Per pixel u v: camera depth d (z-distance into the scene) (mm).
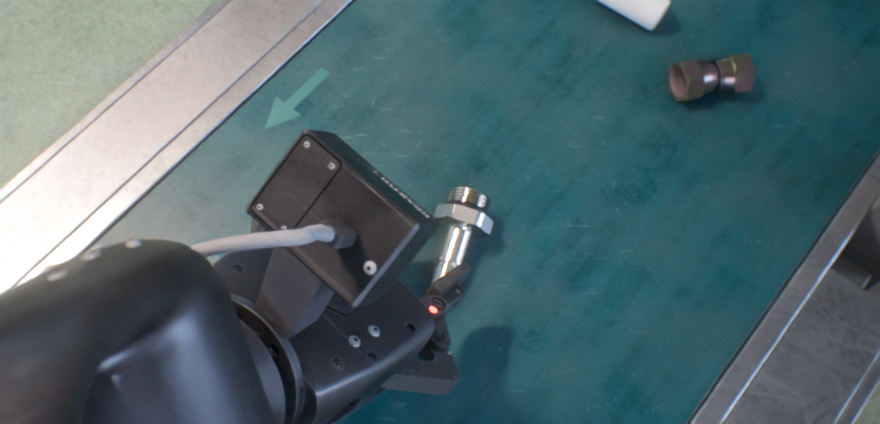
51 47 700
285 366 424
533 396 590
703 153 666
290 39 703
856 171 661
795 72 696
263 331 426
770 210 647
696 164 662
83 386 220
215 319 293
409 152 664
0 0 718
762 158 664
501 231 638
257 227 522
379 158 662
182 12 714
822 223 643
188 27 707
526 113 679
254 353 409
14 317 237
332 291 430
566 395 590
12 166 656
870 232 666
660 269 627
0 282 618
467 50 702
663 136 671
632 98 685
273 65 693
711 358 601
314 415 430
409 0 721
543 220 642
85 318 237
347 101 682
